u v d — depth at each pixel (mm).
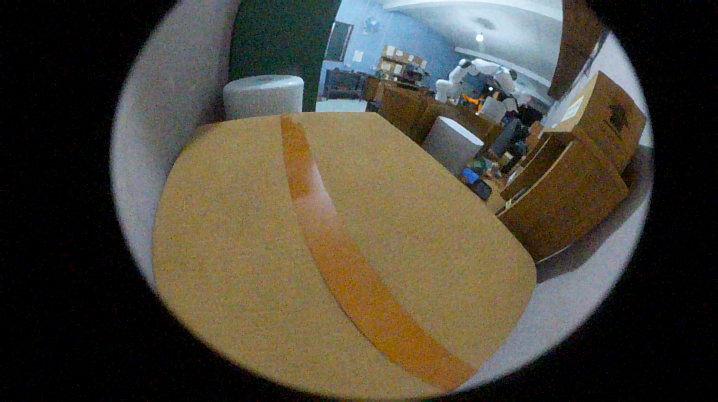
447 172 297
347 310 77
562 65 594
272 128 262
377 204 191
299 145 243
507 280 112
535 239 170
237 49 321
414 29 3082
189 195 90
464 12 1525
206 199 103
